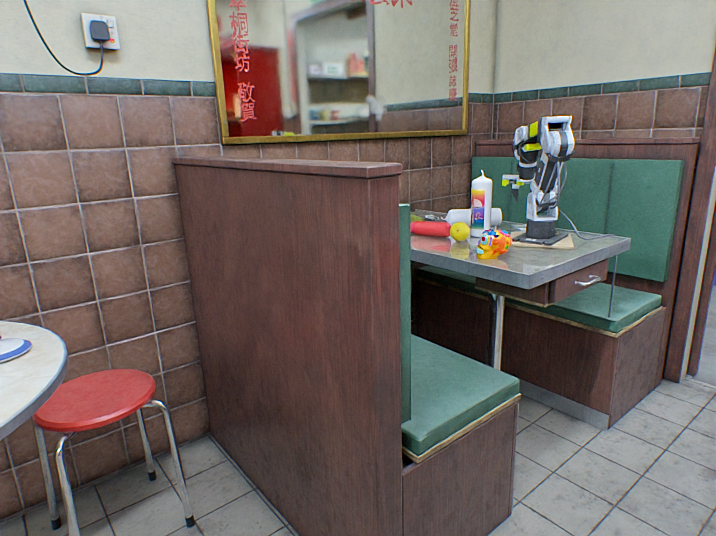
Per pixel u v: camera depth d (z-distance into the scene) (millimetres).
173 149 1569
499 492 1350
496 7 2442
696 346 2130
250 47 1655
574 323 1803
